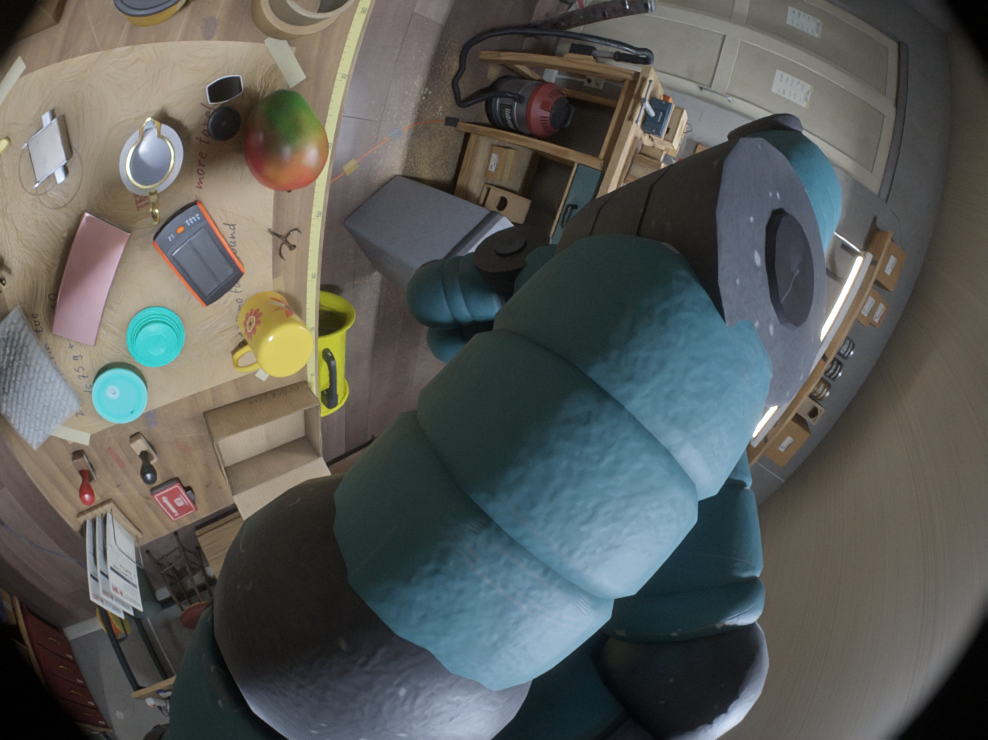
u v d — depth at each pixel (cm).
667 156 112.5
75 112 9.4
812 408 124.9
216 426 40.1
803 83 90.2
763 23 89.8
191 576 106.3
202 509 46.4
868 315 90.8
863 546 55.5
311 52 28.2
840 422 114.9
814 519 95.6
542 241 5.6
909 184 66.1
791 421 123.3
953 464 28.4
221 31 18.3
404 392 243.3
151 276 26.9
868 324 91.5
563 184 188.4
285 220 39.5
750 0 86.8
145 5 7.1
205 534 126.1
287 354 39.8
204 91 21.5
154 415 33.3
